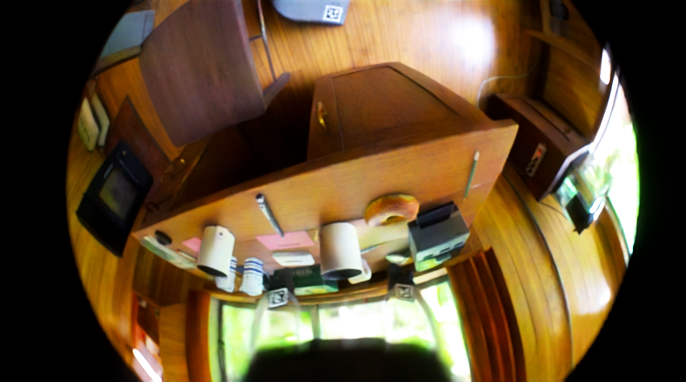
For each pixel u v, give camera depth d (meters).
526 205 0.680
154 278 0.860
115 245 0.370
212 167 0.616
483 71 0.765
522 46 0.554
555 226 0.539
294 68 0.715
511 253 0.588
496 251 0.626
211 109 0.381
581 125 0.430
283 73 0.709
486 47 0.637
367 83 0.541
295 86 0.786
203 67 0.285
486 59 0.699
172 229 0.316
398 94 0.437
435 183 0.313
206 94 0.344
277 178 0.260
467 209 0.421
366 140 0.312
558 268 0.401
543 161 0.564
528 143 0.656
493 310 0.418
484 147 0.259
